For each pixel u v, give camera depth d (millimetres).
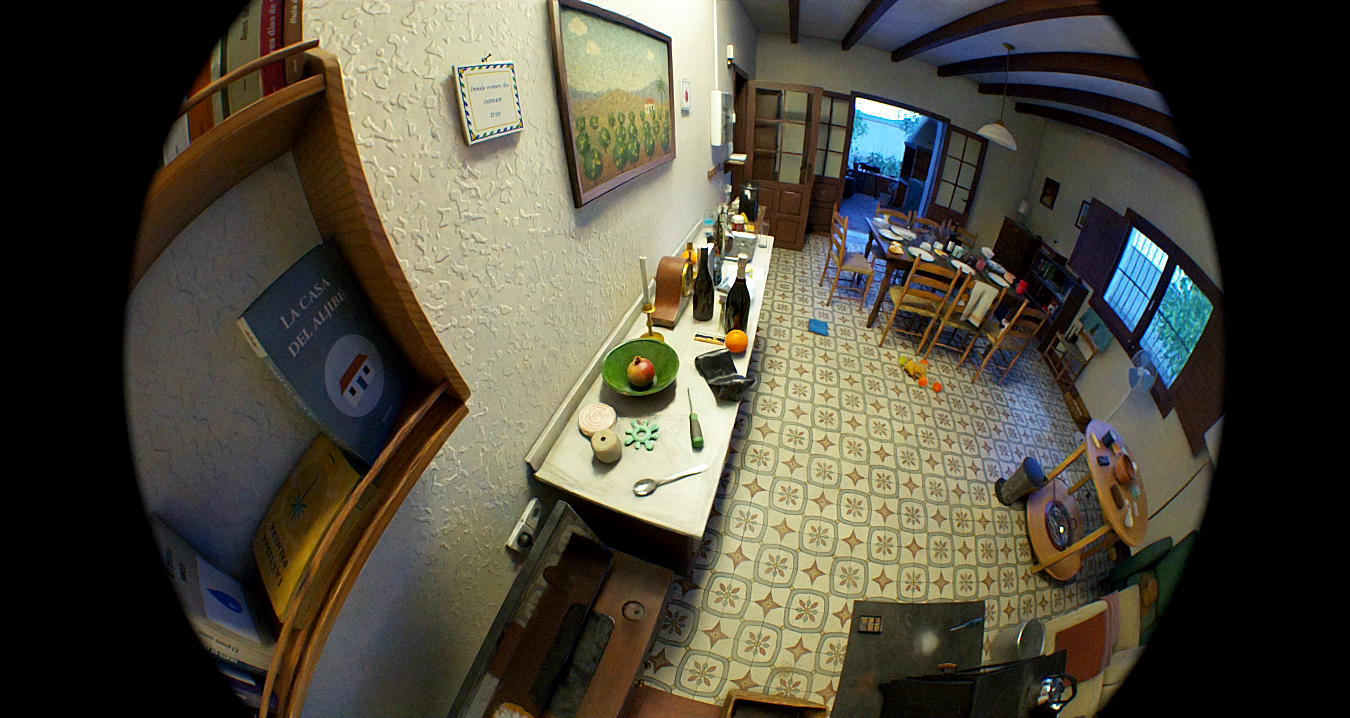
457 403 326
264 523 132
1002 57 932
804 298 2965
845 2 1339
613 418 871
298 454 217
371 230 178
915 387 2066
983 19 578
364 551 186
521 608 399
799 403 2044
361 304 256
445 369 291
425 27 212
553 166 623
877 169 5497
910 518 1371
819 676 875
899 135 11496
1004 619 742
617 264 1039
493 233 523
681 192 1488
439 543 477
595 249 888
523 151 525
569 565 558
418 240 376
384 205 301
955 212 3188
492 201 497
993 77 1479
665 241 1426
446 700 385
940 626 882
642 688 907
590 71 600
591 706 518
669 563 1124
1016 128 1984
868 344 2446
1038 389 1869
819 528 1428
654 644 998
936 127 3870
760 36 2759
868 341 2475
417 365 319
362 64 164
